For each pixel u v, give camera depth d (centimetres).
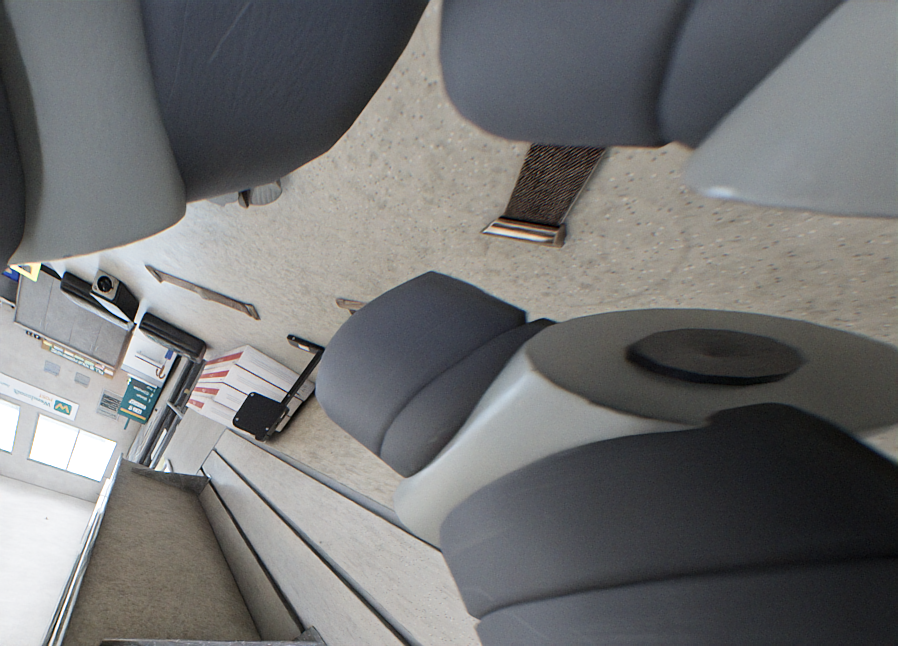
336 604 29.2
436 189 11.0
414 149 10.1
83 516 707.4
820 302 9.2
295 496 42.1
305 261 18.6
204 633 33.0
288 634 33.2
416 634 22.0
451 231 12.3
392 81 8.7
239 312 32.0
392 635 23.5
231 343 46.1
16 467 710.2
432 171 10.5
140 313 54.8
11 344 546.4
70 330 501.8
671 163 7.8
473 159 9.6
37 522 605.8
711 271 9.7
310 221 15.2
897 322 8.8
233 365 44.2
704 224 8.7
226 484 67.2
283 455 51.8
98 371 585.8
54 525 621.8
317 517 36.4
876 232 7.4
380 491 29.7
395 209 12.5
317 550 35.8
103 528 44.5
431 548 23.4
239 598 42.8
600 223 9.8
